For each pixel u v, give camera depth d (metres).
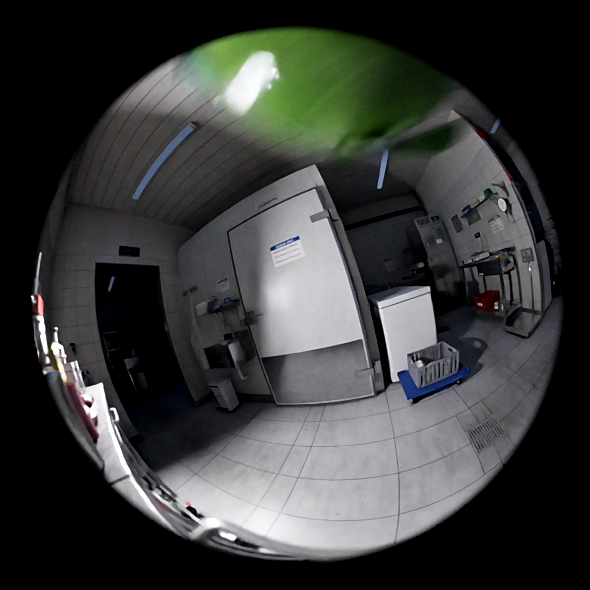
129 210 1.244
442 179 1.725
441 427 0.538
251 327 1.614
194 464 0.648
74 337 0.431
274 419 1.335
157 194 1.360
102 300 2.522
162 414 1.407
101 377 0.643
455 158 1.082
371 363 1.256
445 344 1.010
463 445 0.284
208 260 1.892
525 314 0.527
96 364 0.638
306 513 0.293
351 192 2.887
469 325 1.493
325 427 1.067
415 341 1.230
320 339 1.395
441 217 2.358
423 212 3.019
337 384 1.357
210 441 0.999
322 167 2.027
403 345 1.270
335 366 1.359
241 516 0.243
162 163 0.982
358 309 1.282
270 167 1.806
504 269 0.820
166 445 0.792
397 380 1.284
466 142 0.632
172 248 2.086
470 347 1.090
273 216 1.488
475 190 1.062
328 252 1.341
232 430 1.196
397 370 1.287
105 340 2.367
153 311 3.705
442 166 1.511
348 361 1.321
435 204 2.364
